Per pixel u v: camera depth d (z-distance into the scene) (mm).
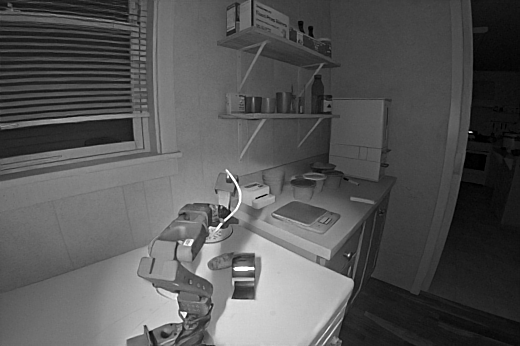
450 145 1071
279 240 745
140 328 346
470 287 1236
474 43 2116
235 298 426
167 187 771
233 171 997
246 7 696
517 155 1879
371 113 1170
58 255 509
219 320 387
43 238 477
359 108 1215
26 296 349
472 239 1835
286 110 923
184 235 300
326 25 1425
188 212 348
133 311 384
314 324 375
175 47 705
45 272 479
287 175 1281
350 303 1095
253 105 782
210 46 807
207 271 538
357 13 1316
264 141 1120
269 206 921
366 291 1405
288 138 1266
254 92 1019
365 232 981
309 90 1361
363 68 1380
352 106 1243
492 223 2073
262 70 1035
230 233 692
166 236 277
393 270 1423
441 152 1125
